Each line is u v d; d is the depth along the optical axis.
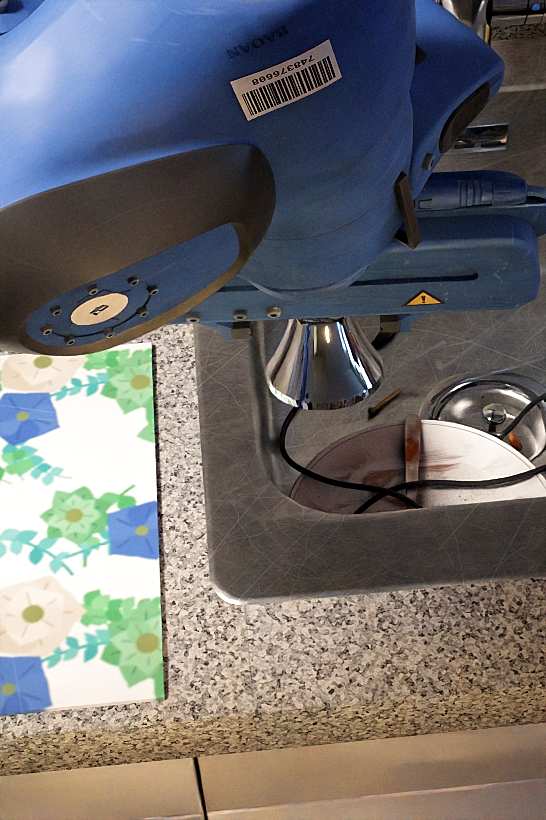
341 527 0.757
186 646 0.711
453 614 0.717
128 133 0.370
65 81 0.365
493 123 1.052
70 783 0.800
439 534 0.751
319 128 0.397
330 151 0.411
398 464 1.016
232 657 0.705
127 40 0.358
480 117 1.048
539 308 1.131
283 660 0.703
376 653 0.703
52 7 0.367
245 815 0.851
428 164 0.489
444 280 0.571
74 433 0.810
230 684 0.695
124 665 0.701
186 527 0.763
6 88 0.371
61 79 0.365
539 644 0.703
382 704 0.688
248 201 0.396
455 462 1.014
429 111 0.491
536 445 1.066
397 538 0.750
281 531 0.757
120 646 0.709
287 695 0.689
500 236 0.538
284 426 1.046
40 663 0.704
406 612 0.719
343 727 0.702
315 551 0.747
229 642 0.712
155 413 0.823
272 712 0.684
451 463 1.014
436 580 0.731
